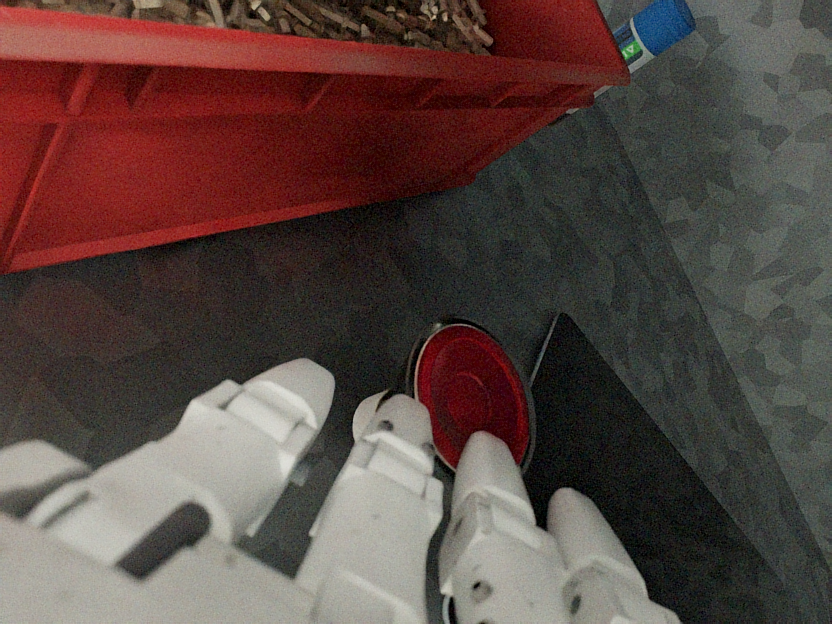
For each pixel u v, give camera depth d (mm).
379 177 208
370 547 58
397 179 221
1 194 108
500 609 63
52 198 118
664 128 424
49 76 84
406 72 125
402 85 142
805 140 373
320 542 59
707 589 299
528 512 98
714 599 300
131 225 149
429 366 149
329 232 216
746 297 420
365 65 116
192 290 173
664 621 83
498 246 287
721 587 309
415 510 72
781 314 408
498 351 170
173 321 166
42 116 86
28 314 142
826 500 423
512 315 276
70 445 139
